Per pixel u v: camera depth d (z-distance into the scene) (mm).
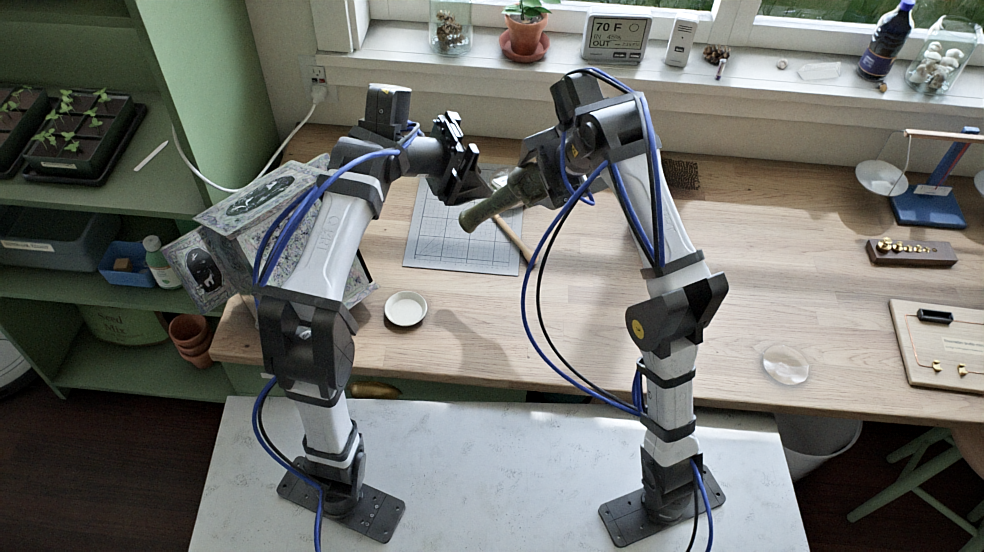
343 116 1602
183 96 1173
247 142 1472
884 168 1473
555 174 1044
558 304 1318
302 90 1555
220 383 1989
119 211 1370
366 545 1087
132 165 1435
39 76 1576
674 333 904
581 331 1282
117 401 2054
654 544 1098
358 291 1244
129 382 1983
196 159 1243
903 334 1279
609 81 918
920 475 1644
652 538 1103
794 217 1470
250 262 1096
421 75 1480
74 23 1042
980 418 1190
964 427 1202
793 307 1326
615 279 1358
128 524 1836
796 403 1201
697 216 1465
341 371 838
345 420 976
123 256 1698
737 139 1549
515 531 1106
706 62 1458
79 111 1468
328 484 1045
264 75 1532
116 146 1458
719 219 1461
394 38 1484
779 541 1104
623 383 1218
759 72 1441
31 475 1909
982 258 1412
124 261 1658
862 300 1340
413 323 1265
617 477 1164
